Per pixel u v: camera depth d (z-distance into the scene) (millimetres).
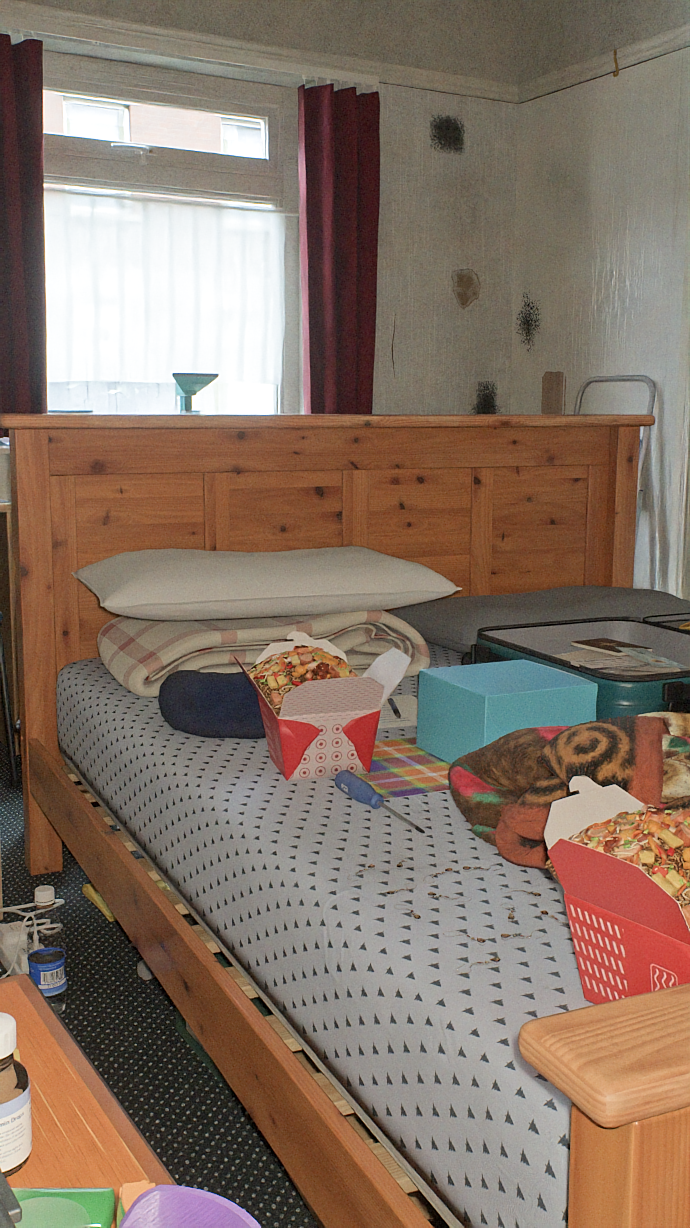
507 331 4930
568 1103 984
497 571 3162
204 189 4358
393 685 1832
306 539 2924
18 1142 536
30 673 2652
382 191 4562
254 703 1991
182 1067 1943
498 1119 1031
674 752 1446
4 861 2806
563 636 2493
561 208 4634
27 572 2617
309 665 1814
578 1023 844
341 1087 1353
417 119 4592
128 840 2197
